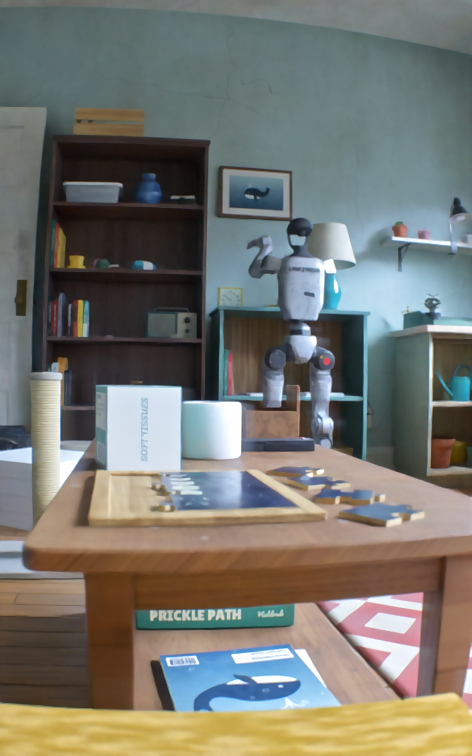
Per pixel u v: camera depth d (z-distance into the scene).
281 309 2.741
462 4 3.004
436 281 3.491
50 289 2.936
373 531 0.537
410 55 3.493
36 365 3.130
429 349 2.983
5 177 2.946
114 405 0.879
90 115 2.890
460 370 3.461
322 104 3.392
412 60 3.494
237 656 0.856
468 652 0.575
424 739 0.367
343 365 3.314
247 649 0.881
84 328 2.886
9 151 2.960
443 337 3.048
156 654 0.874
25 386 2.965
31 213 2.973
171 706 0.716
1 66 3.097
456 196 3.523
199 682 0.770
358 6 3.146
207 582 0.540
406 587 0.571
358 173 3.421
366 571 0.565
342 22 3.335
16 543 1.835
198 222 3.229
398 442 3.335
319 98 3.390
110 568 0.470
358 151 3.423
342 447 3.220
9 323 2.955
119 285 3.161
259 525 0.565
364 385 3.009
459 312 3.514
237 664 0.828
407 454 3.213
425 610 0.602
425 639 0.597
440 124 3.515
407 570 0.572
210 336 3.276
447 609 0.570
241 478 0.785
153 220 3.191
